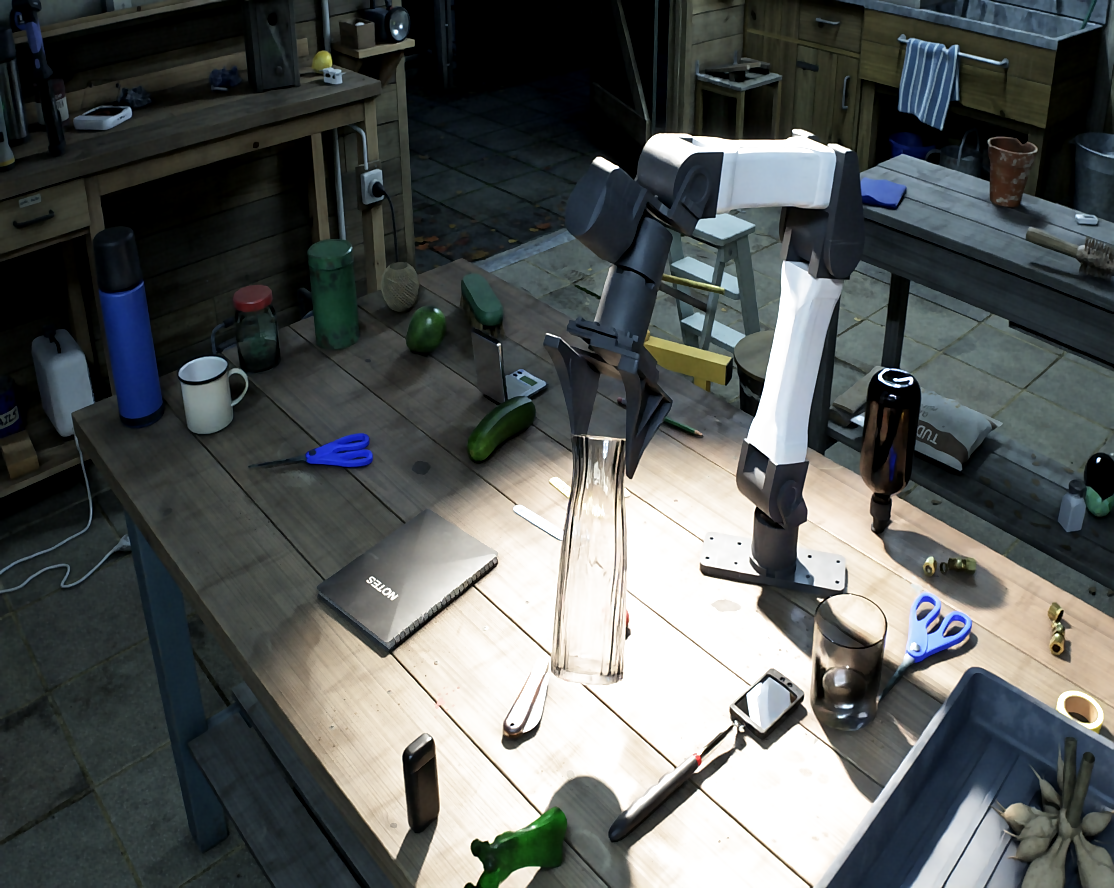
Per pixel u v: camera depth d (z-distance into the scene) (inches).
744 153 42.05
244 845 81.10
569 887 38.20
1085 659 47.44
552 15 317.14
